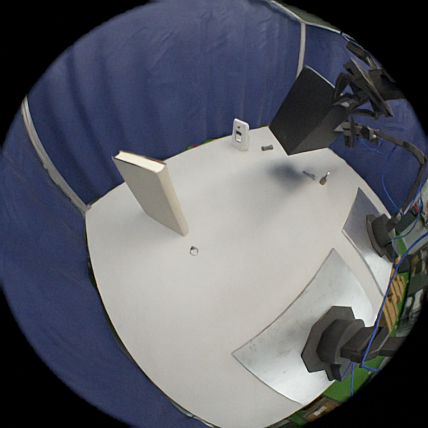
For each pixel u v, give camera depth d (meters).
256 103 0.569
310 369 0.144
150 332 0.238
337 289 0.264
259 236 0.370
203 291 0.300
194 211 0.412
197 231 0.379
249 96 0.528
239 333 0.246
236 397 0.134
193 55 0.252
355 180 0.526
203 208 0.417
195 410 0.097
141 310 0.266
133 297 0.282
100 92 0.197
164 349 0.217
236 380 0.171
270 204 0.425
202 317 0.267
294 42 0.234
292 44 0.254
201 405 0.113
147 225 0.388
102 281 0.293
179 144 0.539
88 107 0.201
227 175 0.489
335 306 0.233
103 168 0.396
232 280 0.313
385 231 0.263
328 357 0.127
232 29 0.170
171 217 0.301
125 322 0.243
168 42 0.168
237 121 0.483
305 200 0.436
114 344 0.191
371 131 0.196
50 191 0.212
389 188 0.370
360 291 0.242
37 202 0.146
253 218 0.399
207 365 0.200
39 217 0.146
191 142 0.584
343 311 0.218
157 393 0.118
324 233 0.369
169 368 0.187
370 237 0.328
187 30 0.143
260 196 0.441
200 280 0.313
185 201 0.431
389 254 0.267
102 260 0.325
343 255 0.325
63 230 0.246
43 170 0.179
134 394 0.074
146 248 0.352
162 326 0.250
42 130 0.112
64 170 0.276
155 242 0.362
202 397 0.135
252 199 0.434
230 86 0.432
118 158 0.219
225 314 0.271
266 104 0.614
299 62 0.373
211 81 0.381
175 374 0.178
